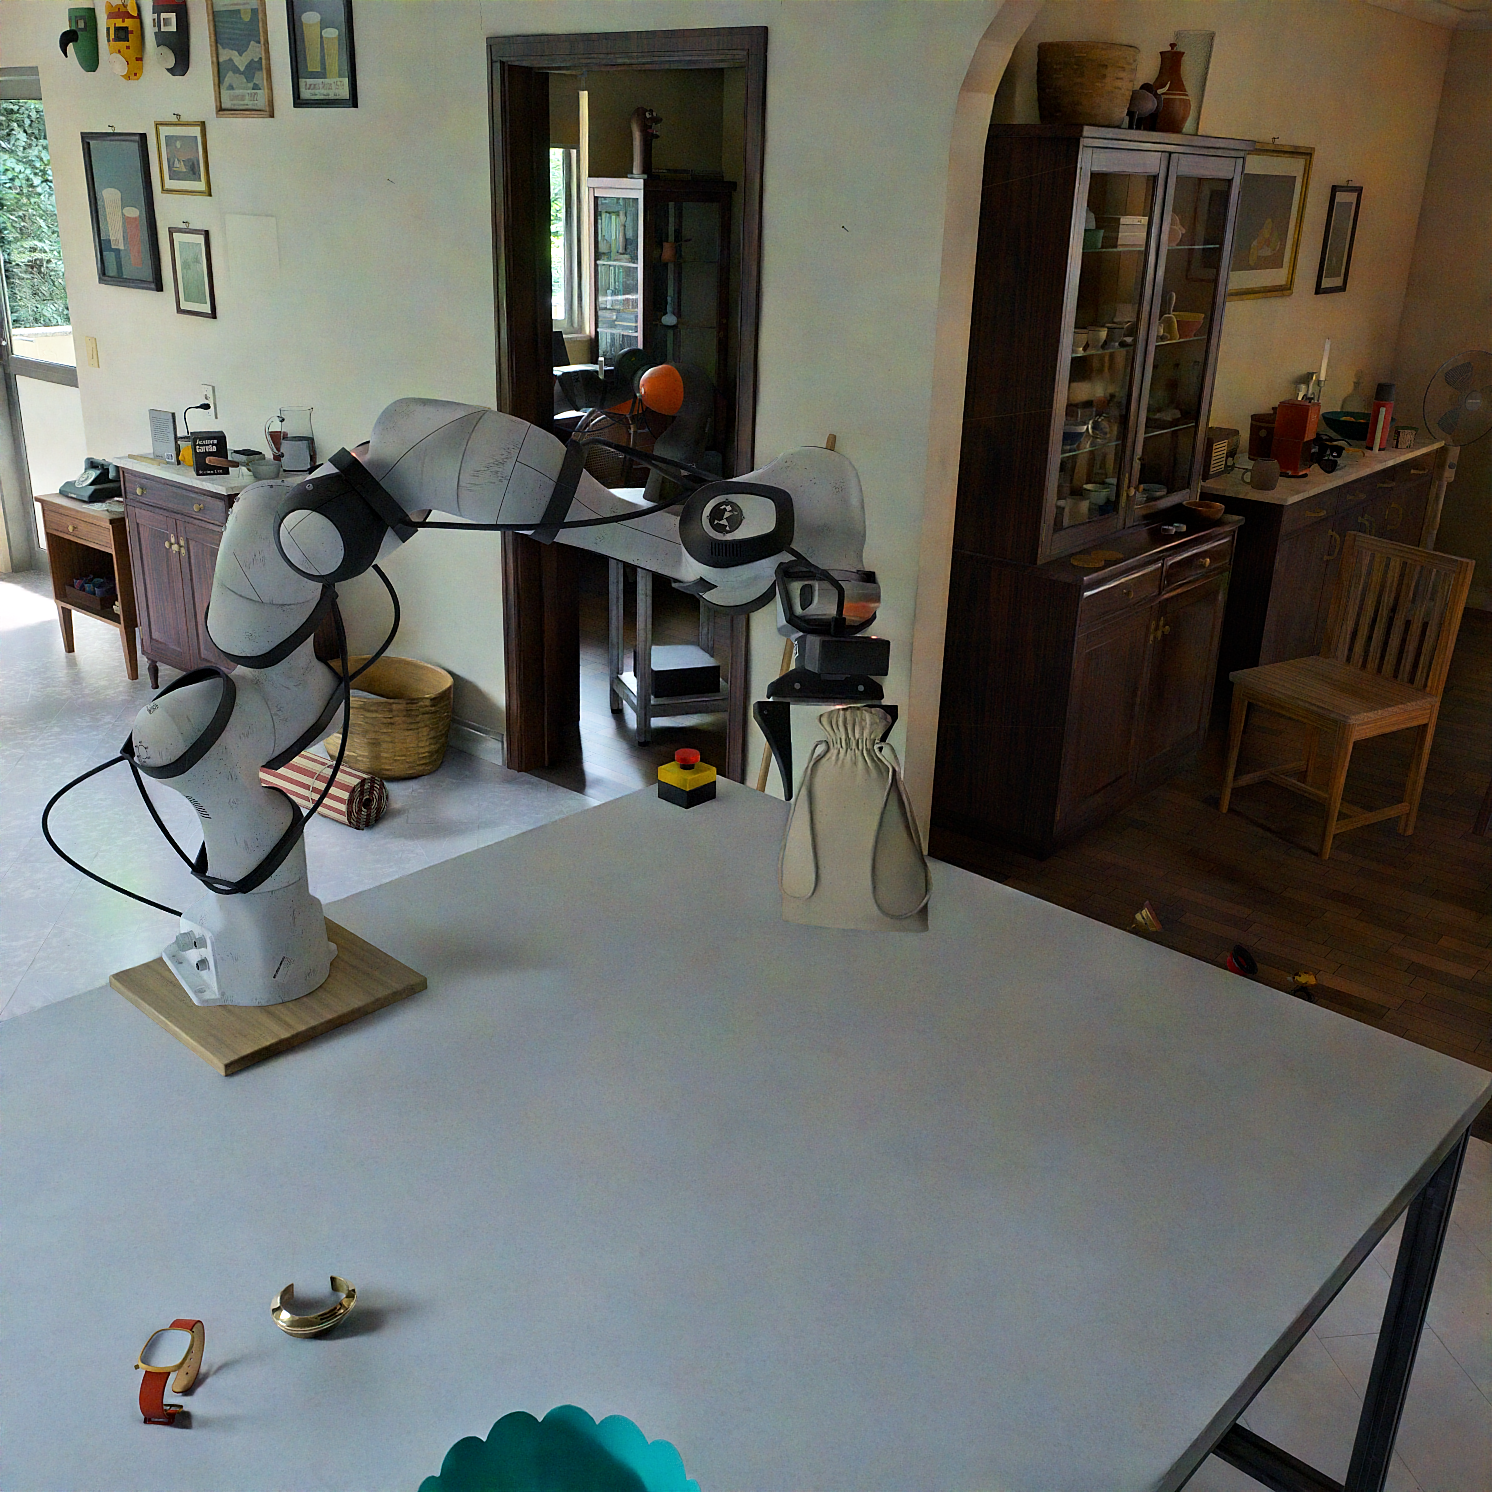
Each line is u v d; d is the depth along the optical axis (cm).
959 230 340.7
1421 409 705.3
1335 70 566.5
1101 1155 155.8
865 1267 138.7
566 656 515.3
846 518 140.0
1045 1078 168.9
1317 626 567.3
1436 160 674.2
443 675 486.0
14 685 545.5
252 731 164.1
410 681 498.7
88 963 360.3
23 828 430.8
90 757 482.9
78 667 566.8
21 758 480.3
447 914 201.3
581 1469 107.4
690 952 193.6
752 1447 118.7
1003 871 424.2
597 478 672.2
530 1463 106.8
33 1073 163.7
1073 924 204.2
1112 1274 138.8
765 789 415.7
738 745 415.6
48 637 600.5
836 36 340.4
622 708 542.6
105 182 548.9
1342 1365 249.5
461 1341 128.4
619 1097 162.9
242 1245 138.9
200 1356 124.3
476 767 485.1
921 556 363.3
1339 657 468.0
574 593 510.6
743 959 192.3
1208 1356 129.5
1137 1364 128.3
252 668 160.1
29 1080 162.4
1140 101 412.6
